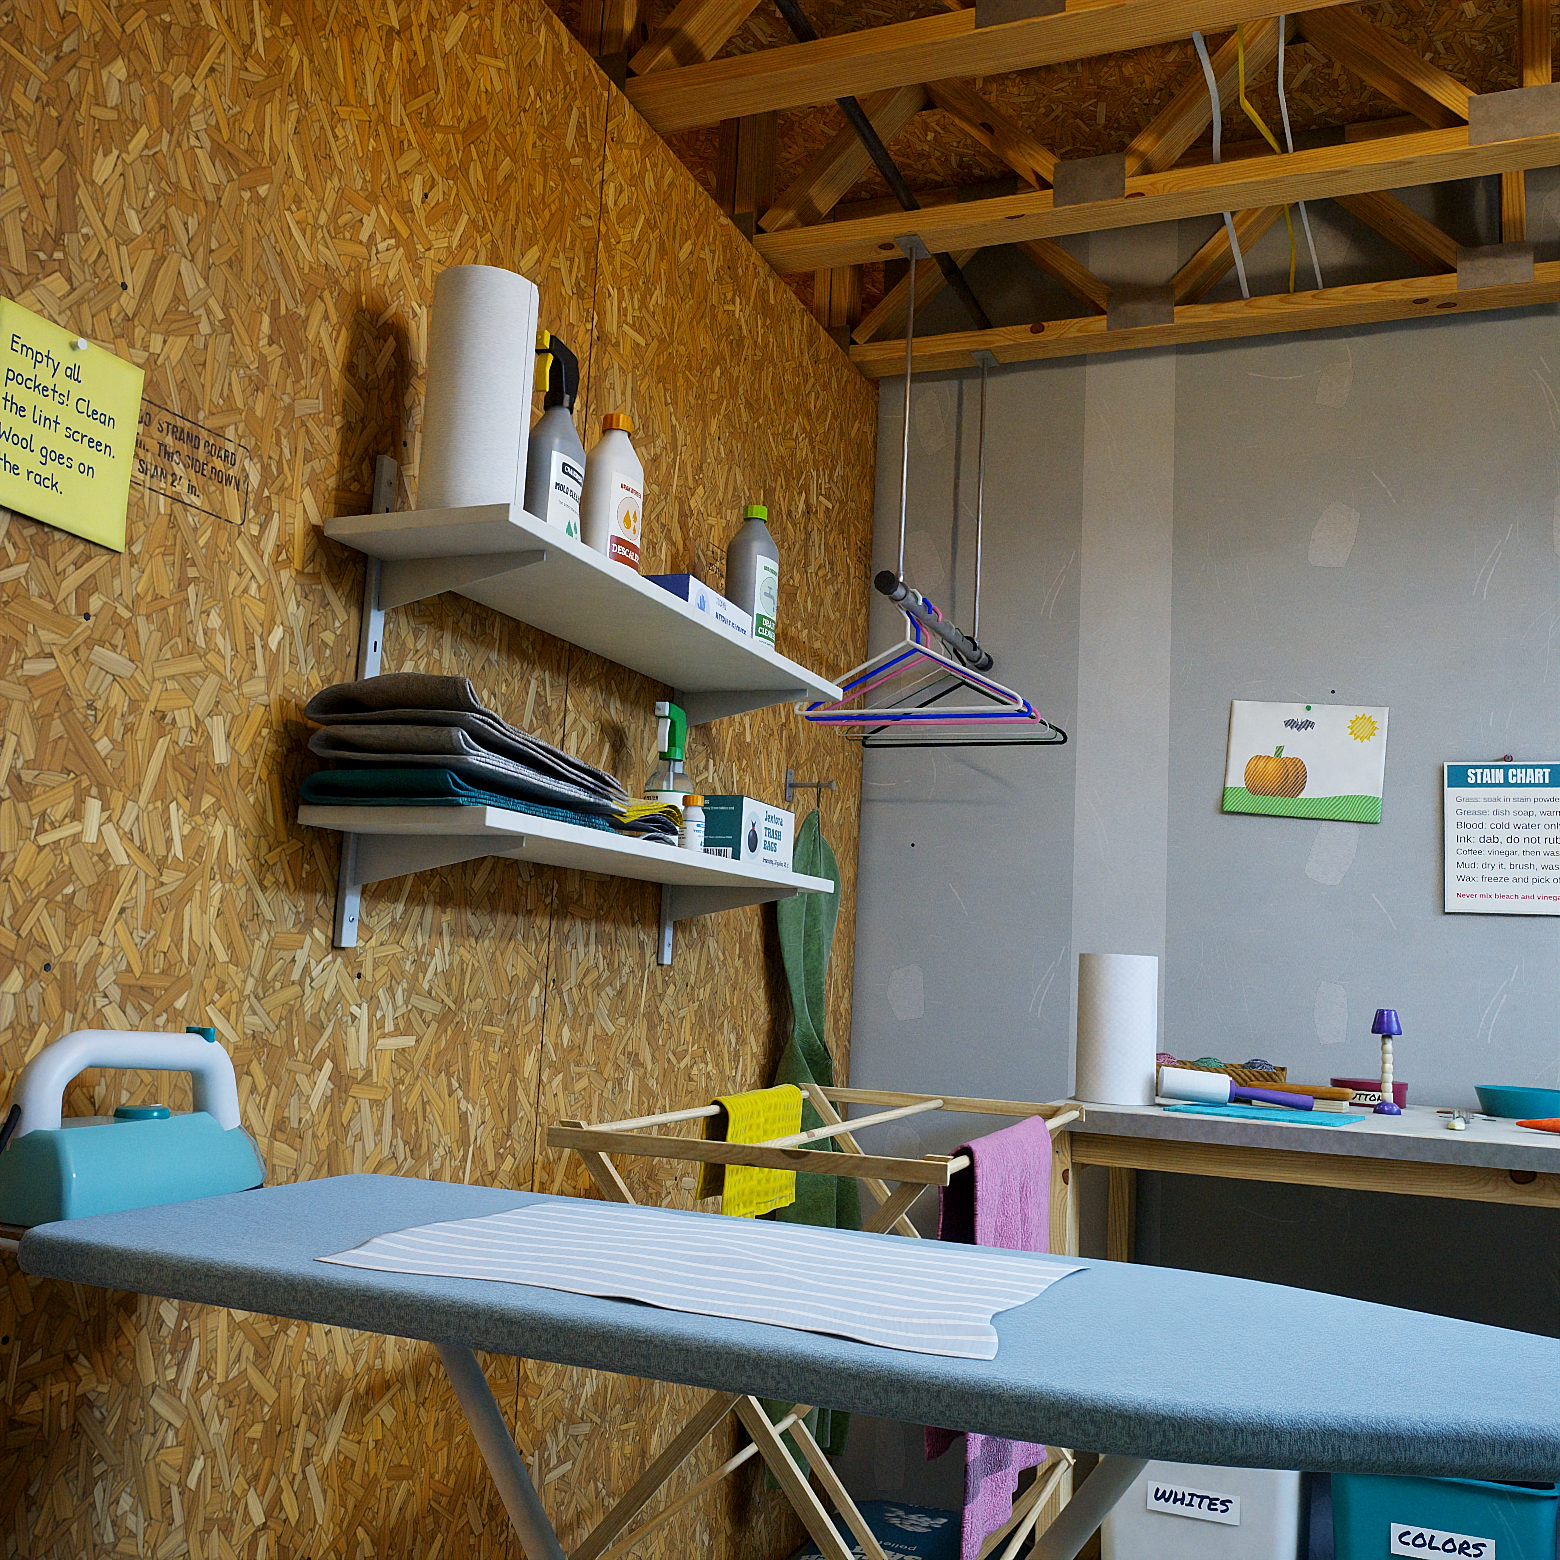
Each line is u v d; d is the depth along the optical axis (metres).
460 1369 1.030
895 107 2.612
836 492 2.993
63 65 1.262
